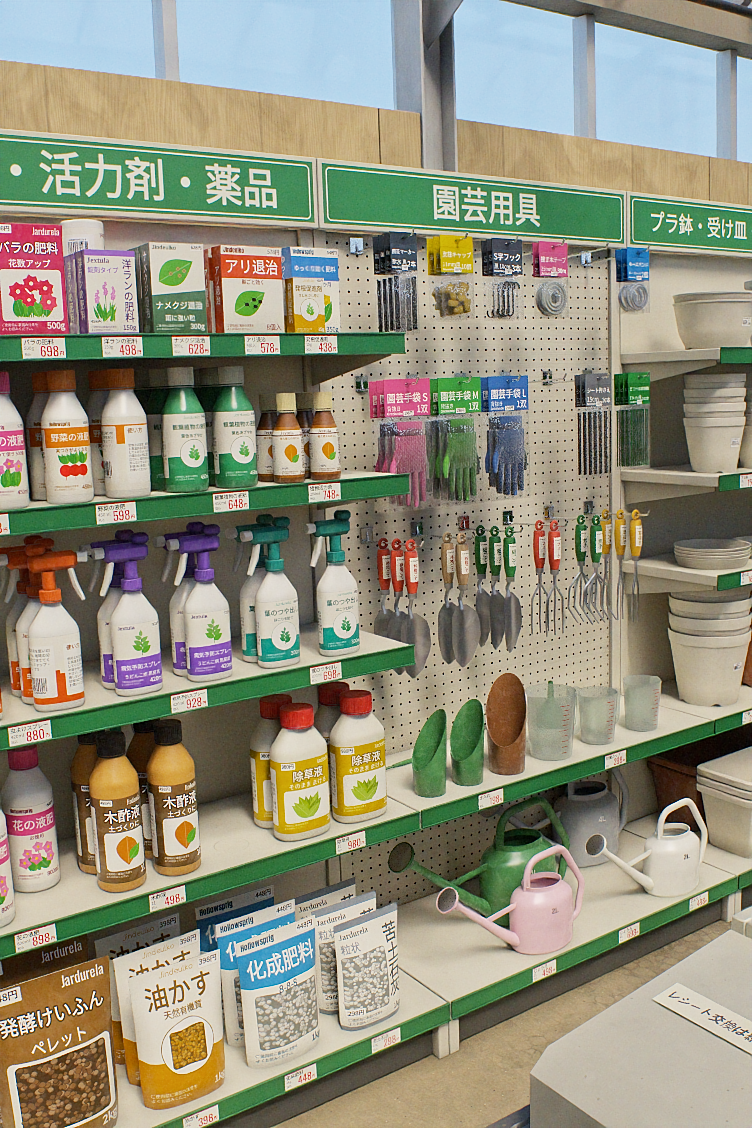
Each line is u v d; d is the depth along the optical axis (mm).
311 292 1913
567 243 2589
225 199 2078
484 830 2701
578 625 2805
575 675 2820
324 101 2305
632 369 2759
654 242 2756
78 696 1754
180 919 2242
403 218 2315
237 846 2020
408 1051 2137
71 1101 1732
